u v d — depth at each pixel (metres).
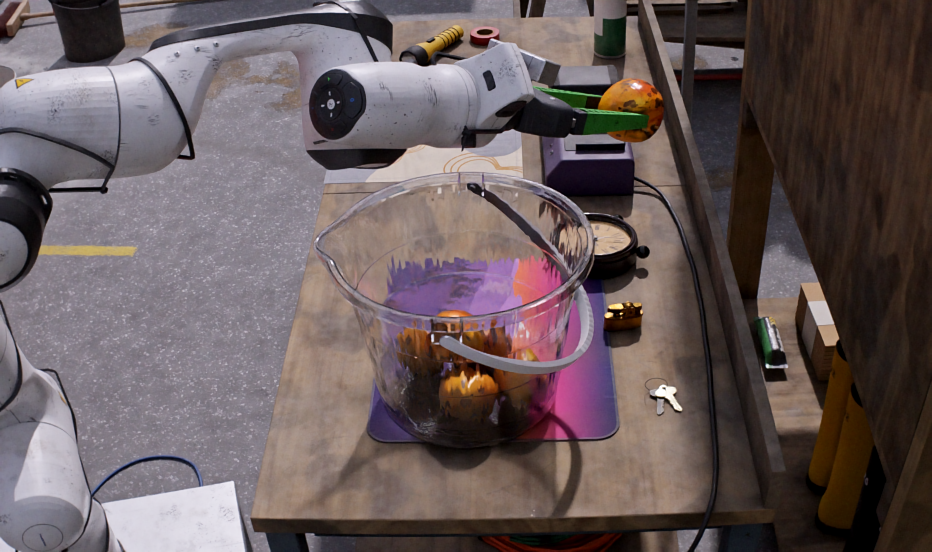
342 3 1.118
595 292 1.649
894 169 1.416
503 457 1.385
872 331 1.530
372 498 1.338
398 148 1.087
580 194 1.865
